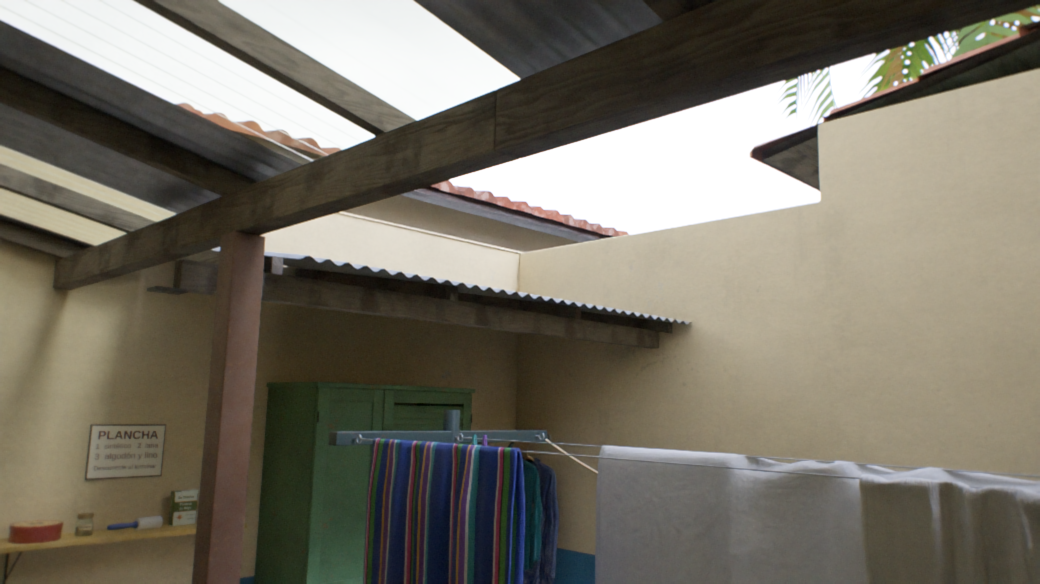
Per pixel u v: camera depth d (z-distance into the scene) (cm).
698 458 192.2
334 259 426.2
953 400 332.9
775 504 177.4
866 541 124.8
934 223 346.6
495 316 350.9
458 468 196.2
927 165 351.6
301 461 361.0
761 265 402.8
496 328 352.3
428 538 199.0
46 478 320.4
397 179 160.0
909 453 342.5
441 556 195.0
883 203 363.2
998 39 899.6
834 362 370.2
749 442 395.8
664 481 197.2
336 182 176.9
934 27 92.7
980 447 323.9
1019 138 327.5
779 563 174.9
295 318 406.3
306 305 285.5
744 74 106.2
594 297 479.4
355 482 369.0
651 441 437.4
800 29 100.2
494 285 512.0
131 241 267.3
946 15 89.9
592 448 466.4
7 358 314.3
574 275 493.2
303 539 351.7
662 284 444.9
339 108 160.2
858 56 100.4
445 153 149.6
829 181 382.7
